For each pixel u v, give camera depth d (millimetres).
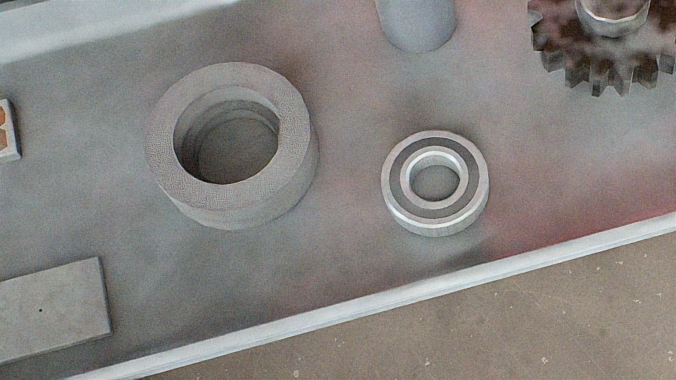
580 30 582
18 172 577
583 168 575
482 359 719
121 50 601
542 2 588
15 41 597
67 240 564
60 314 545
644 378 714
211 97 570
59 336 541
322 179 574
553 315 729
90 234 565
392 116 586
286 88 564
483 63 596
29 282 551
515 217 566
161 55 600
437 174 574
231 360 720
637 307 730
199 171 571
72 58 600
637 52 577
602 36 581
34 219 568
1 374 540
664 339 723
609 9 568
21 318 545
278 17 607
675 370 716
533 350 721
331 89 592
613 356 719
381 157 578
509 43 600
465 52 599
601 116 585
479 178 557
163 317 549
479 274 528
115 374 513
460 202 554
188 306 551
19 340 541
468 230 564
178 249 561
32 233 565
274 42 602
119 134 584
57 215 568
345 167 576
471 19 606
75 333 542
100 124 586
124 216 568
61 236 564
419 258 559
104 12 597
